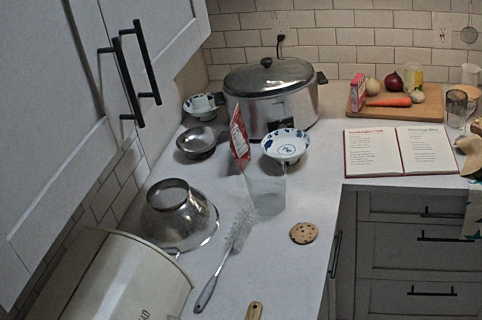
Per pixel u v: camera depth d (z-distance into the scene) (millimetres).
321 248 1154
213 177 1459
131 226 1333
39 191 590
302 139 1460
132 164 1415
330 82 1828
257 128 1529
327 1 1637
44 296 912
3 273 505
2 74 507
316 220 1237
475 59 1592
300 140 1464
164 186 1288
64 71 630
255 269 1135
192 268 1169
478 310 1608
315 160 1445
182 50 991
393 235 1457
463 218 1276
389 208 1400
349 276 1646
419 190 1276
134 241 1043
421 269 1537
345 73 1806
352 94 1542
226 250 1202
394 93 1649
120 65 696
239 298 1069
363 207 1415
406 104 1552
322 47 1763
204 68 1948
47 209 596
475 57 1587
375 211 1422
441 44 1597
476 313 1623
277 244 1191
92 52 680
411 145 1399
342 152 1455
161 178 1497
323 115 1642
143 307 948
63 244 1092
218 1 1755
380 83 1722
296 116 1516
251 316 1005
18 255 536
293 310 1017
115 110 756
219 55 1912
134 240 1044
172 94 1675
